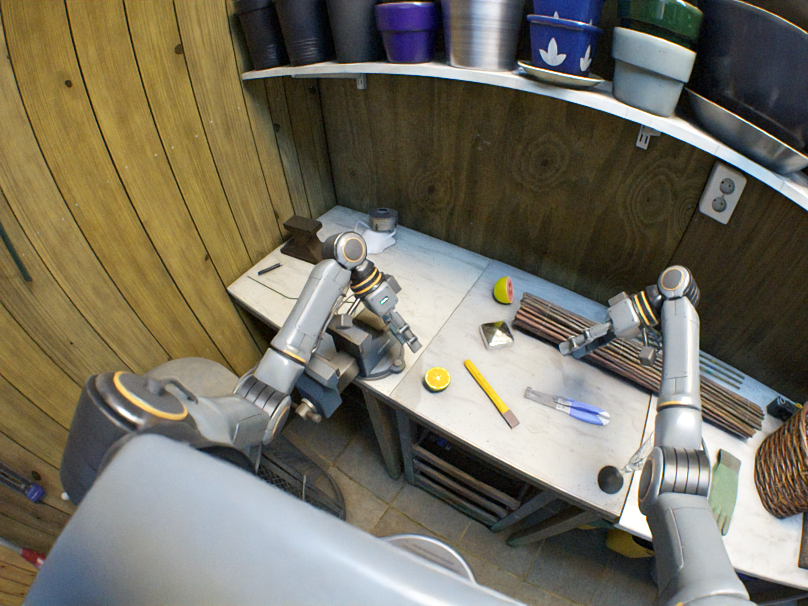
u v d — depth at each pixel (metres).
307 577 0.077
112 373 0.180
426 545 1.079
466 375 0.803
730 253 0.594
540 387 0.770
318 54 0.627
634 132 0.596
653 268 0.769
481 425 0.714
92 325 0.653
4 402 0.418
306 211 1.235
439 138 0.912
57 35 0.277
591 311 0.925
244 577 0.075
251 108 0.839
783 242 0.473
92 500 0.082
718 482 0.511
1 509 0.367
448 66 0.500
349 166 1.186
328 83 0.973
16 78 0.244
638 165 0.638
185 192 0.782
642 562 1.087
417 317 0.936
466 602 0.074
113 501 0.084
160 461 0.099
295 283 1.045
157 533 0.080
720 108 0.282
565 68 0.391
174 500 0.089
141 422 0.158
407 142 0.981
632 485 0.577
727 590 0.117
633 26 0.287
